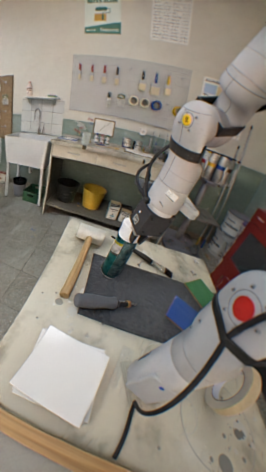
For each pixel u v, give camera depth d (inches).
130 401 7.03
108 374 9.28
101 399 7.73
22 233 71.27
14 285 49.88
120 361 9.97
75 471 3.82
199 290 13.43
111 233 25.31
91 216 72.20
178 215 64.87
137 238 14.42
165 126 54.71
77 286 17.51
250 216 38.16
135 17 40.40
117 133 69.26
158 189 10.21
